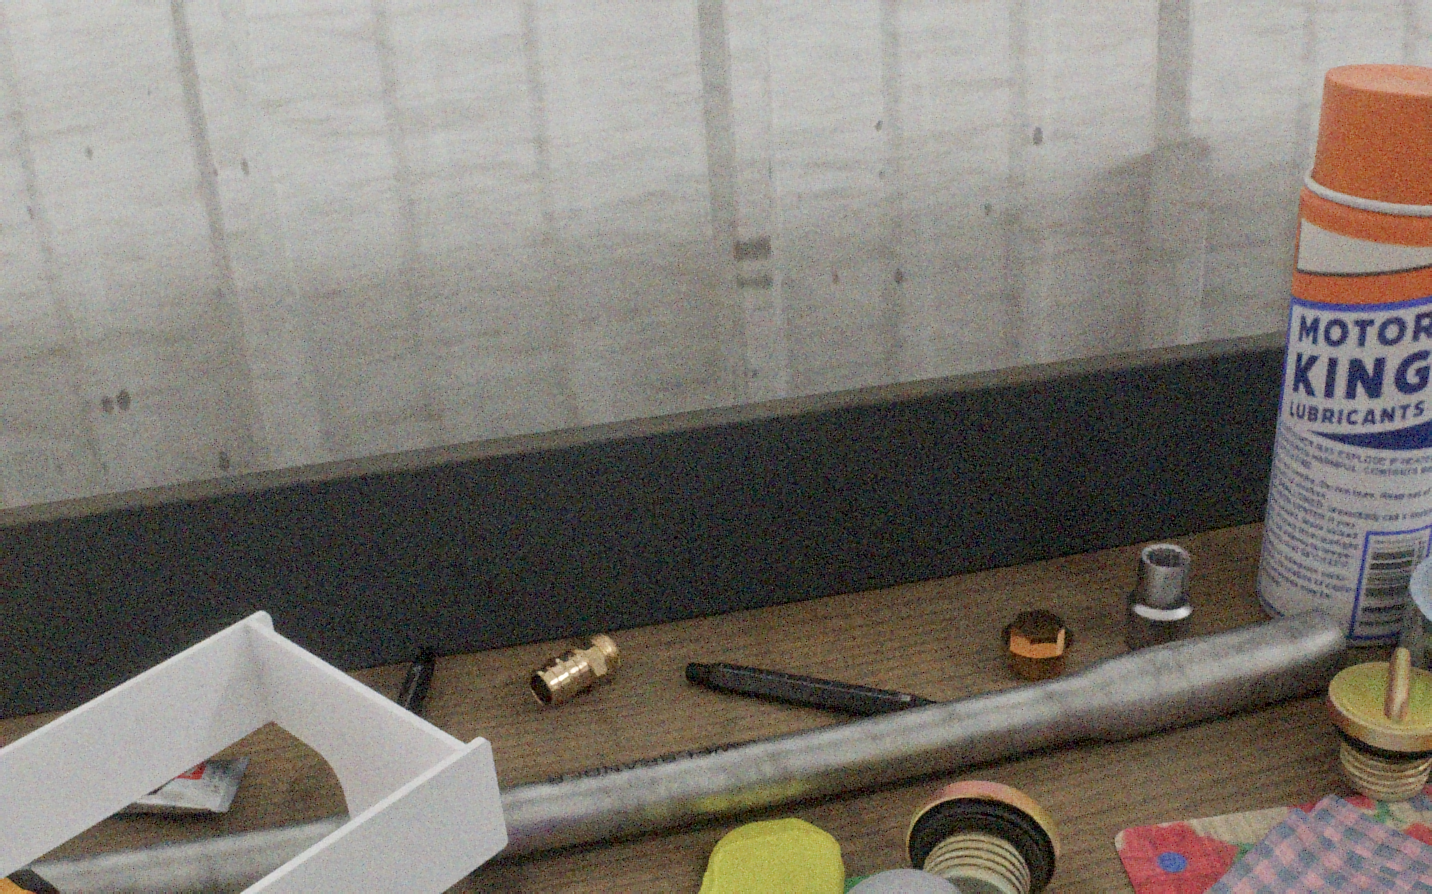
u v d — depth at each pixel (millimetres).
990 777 536
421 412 657
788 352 682
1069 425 653
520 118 610
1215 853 483
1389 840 475
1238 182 693
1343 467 562
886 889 402
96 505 577
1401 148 504
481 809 310
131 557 586
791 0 612
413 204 612
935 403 634
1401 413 542
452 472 600
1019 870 437
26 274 591
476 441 613
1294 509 589
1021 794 451
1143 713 535
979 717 527
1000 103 651
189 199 594
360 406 650
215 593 601
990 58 641
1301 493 583
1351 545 573
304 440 637
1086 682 539
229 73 559
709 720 583
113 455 630
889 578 668
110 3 552
